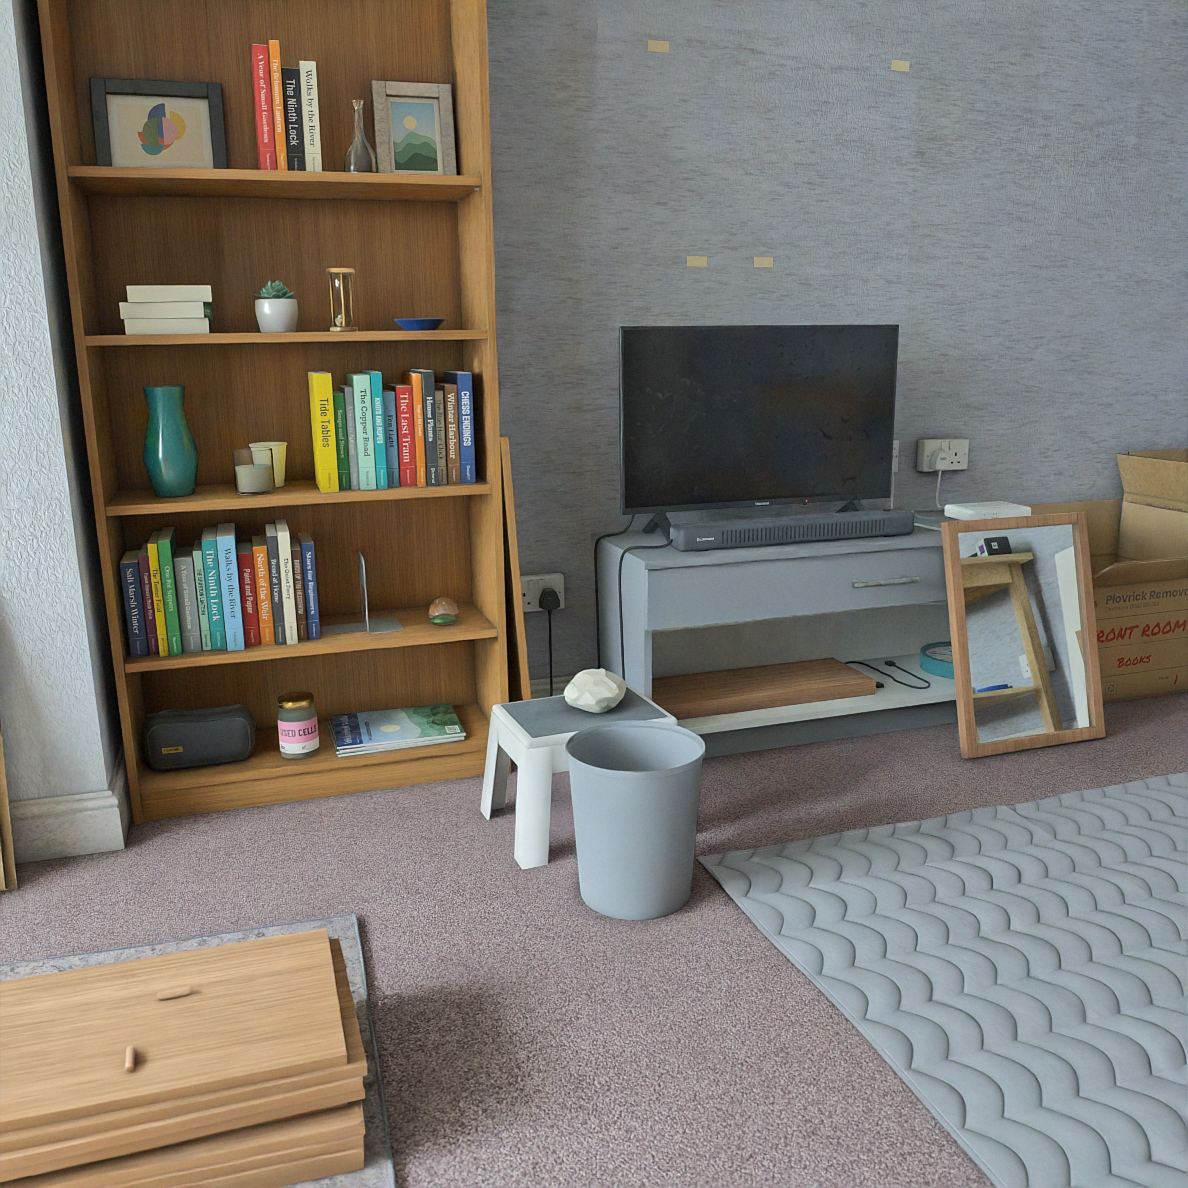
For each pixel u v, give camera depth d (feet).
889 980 5.292
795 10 8.282
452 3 7.355
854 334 8.335
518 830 6.566
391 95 7.377
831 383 8.367
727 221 8.493
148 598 7.036
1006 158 9.140
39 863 6.616
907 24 8.592
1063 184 9.372
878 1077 4.607
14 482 6.193
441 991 5.273
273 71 6.546
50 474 6.244
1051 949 5.531
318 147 6.770
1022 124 9.115
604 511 8.716
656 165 8.217
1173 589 9.185
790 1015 5.047
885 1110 4.407
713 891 6.200
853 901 6.045
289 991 4.496
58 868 6.551
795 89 8.424
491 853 6.698
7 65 5.723
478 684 8.530
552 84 7.844
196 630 7.155
